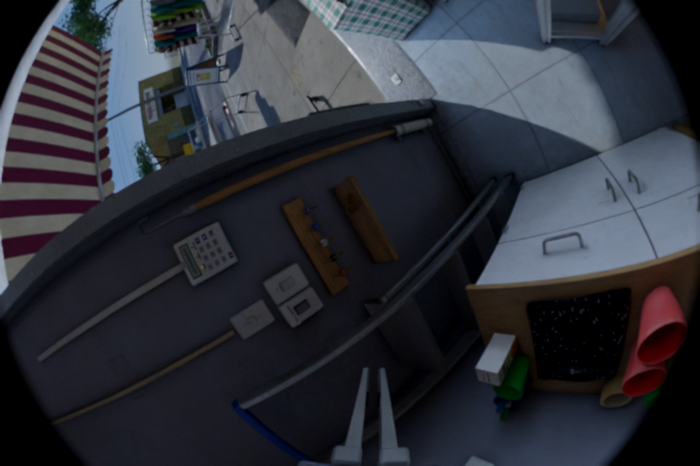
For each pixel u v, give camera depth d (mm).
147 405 289
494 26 589
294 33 1585
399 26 832
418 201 940
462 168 1149
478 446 288
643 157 195
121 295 361
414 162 994
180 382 377
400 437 456
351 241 738
